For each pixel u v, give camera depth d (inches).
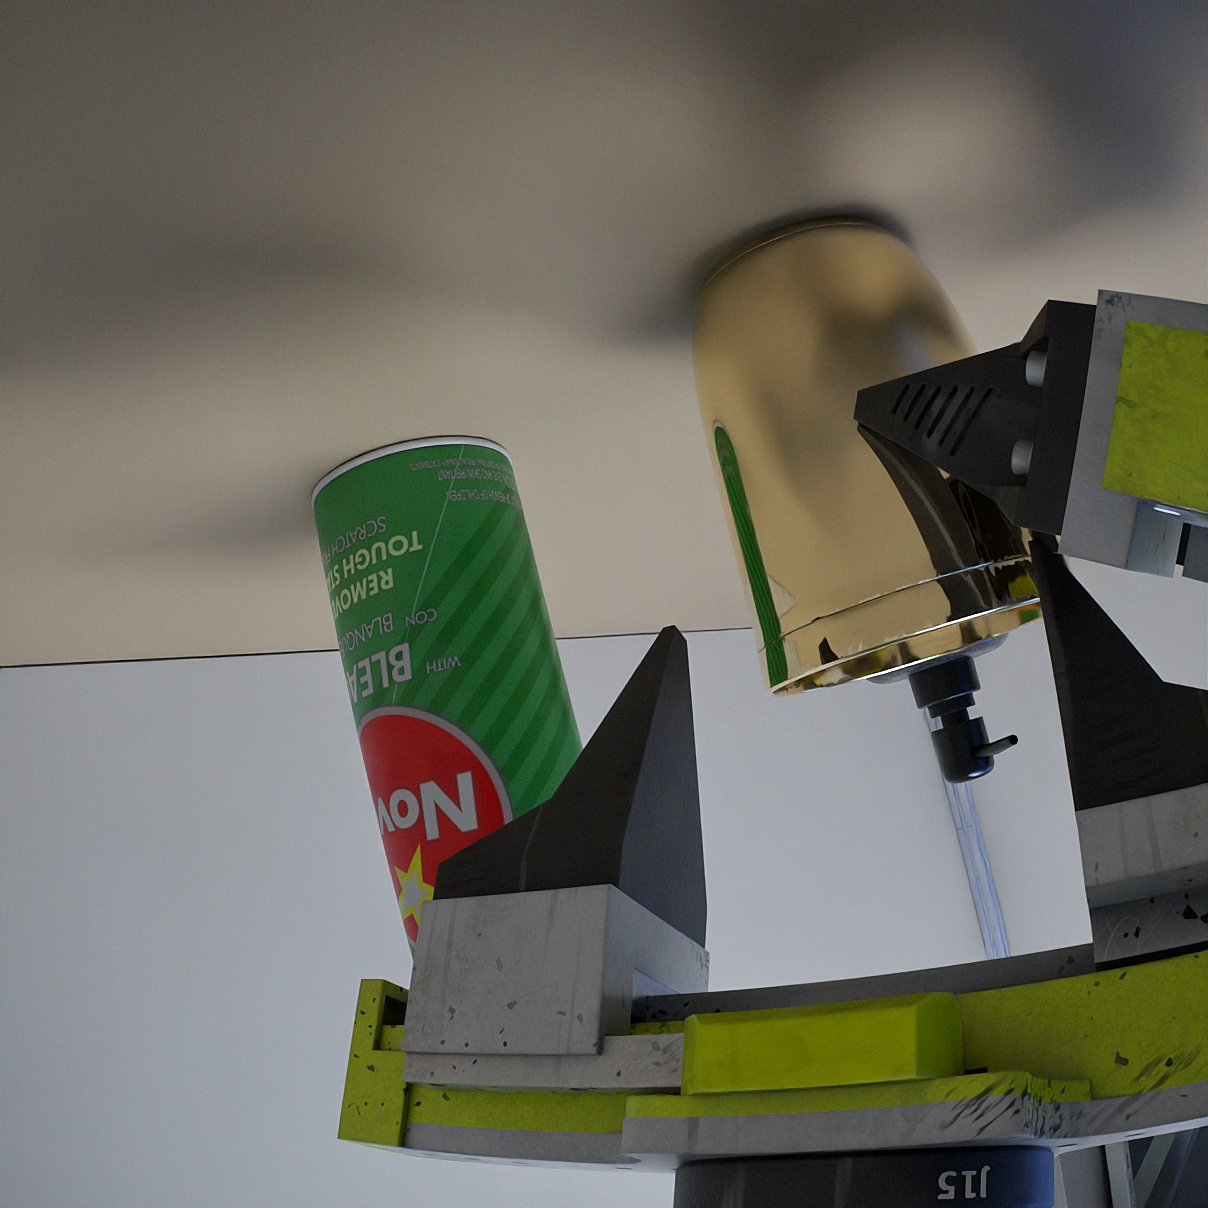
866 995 5.49
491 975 6.08
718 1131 4.48
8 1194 11.80
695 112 6.78
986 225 9.40
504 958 6.11
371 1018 6.78
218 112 5.41
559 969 5.88
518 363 10.24
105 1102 13.72
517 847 6.70
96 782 15.68
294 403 9.67
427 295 8.44
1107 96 7.25
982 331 12.28
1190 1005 4.34
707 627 29.80
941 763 16.62
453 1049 5.90
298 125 5.80
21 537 10.51
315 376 9.27
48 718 15.36
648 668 7.59
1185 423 4.03
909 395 7.23
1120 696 5.29
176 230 6.43
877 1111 4.17
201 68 4.98
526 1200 18.98
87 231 6.04
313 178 6.40
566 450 13.05
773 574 8.45
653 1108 4.70
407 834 10.76
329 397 9.78
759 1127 4.39
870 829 33.82
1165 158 8.42
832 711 34.30
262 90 5.36
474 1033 5.90
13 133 4.82
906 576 7.64
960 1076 4.08
